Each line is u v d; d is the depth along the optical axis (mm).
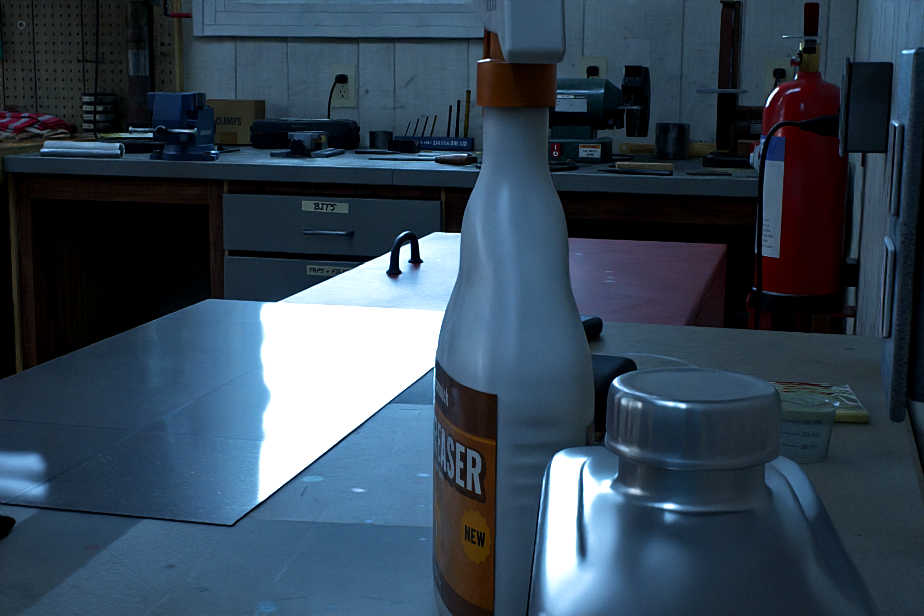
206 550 701
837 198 2334
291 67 3851
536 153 577
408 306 1552
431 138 3691
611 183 2988
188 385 1044
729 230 3637
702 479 269
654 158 3487
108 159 3266
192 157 3238
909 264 426
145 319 3987
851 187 3139
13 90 4039
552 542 271
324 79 3834
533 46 541
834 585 247
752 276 3642
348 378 1073
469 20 3697
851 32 3482
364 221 3149
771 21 3524
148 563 683
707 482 269
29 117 3662
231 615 621
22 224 3381
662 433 267
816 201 2319
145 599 638
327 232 3136
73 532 725
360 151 3527
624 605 239
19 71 4024
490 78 570
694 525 265
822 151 2306
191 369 1097
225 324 1281
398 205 3123
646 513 270
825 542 270
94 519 746
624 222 3700
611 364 979
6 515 725
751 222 2960
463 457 566
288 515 757
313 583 660
